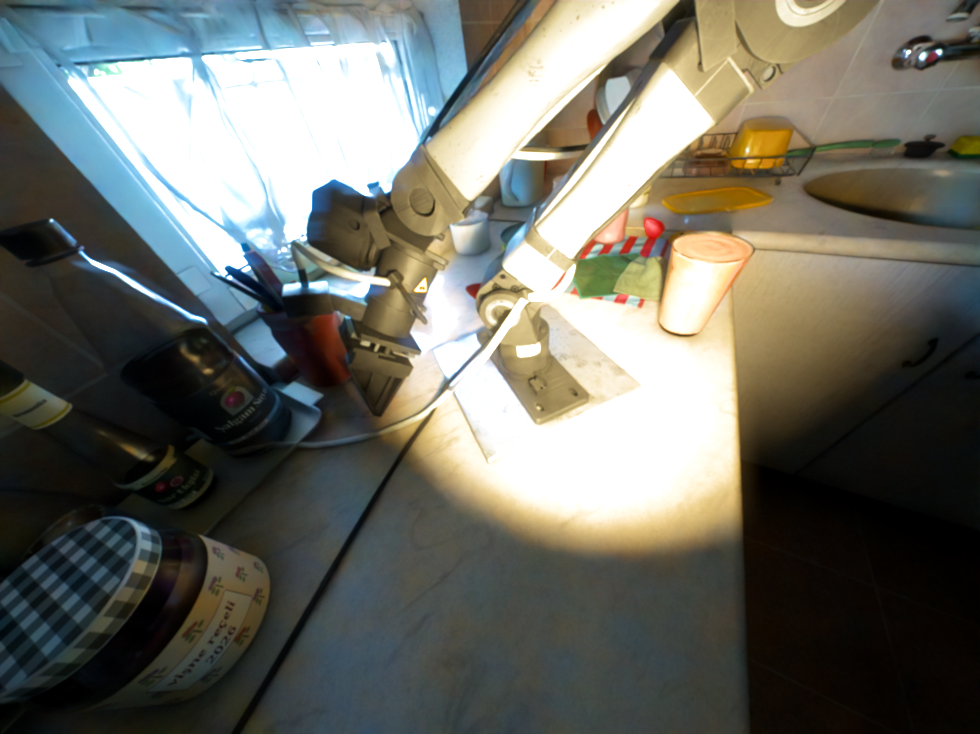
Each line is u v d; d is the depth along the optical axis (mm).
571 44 179
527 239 270
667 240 641
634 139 206
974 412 676
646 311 489
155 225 398
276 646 248
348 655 239
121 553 186
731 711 195
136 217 382
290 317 296
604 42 176
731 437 324
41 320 281
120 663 175
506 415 368
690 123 195
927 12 685
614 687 209
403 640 241
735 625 223
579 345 438
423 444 367
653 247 629
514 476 324
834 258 611
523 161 804
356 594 267
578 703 206
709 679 206
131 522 200
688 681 207
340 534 305
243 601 240
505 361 393
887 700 735
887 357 682
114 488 353
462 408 385
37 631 161
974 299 560
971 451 732
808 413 856
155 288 343
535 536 281
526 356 368
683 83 183
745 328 780
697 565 251
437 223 274
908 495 885
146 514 344
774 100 872
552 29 176
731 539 260
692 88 182
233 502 341
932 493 847
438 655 232
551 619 239
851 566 920
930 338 626
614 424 353
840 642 813
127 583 175
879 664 777
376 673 230
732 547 256
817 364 759
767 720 739
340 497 332
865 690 751
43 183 264
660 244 634
